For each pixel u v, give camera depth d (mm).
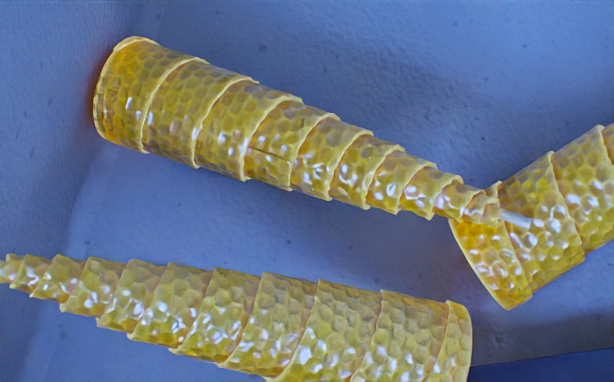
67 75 411
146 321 361
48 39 388
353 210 445
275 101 410
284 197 448
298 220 445
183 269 370
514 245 396
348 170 400
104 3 429
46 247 429
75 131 430
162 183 453
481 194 394
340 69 461
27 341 431
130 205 451
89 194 450
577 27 461
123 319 362
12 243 398
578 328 428
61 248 442
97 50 433
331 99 458
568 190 393
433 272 437
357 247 441
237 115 409
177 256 444
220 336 363
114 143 457
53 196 424
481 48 460
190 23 470
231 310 363
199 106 412
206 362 433
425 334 372
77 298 360
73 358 436
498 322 431
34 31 376
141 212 450
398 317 373
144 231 448
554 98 453
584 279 433
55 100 406
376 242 441
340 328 367
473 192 393
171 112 416
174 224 448
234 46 467
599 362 406
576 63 457
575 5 463
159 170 454
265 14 470
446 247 439
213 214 448
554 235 393
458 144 450
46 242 428
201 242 445
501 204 401
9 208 389
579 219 393
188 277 366
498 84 456
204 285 366
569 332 428
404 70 460
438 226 442
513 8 464
